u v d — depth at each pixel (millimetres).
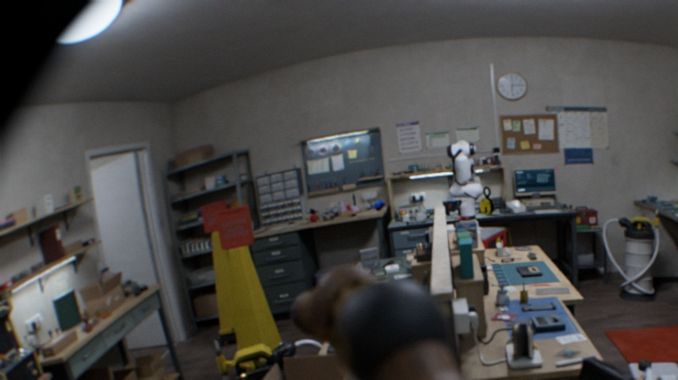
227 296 3963
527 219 4183
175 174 4085
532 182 4491
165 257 3996
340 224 4670
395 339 483
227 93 3849
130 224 3727
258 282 2854
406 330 486
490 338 1772
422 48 3913
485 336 1786
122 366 3161
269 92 3927
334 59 3864
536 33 3770
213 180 3979
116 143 2935
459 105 4229
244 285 2743
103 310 2476
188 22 1794
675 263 4635
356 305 496
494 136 4404
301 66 3849
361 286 605
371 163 4403
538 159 4544
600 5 2720
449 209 4337
